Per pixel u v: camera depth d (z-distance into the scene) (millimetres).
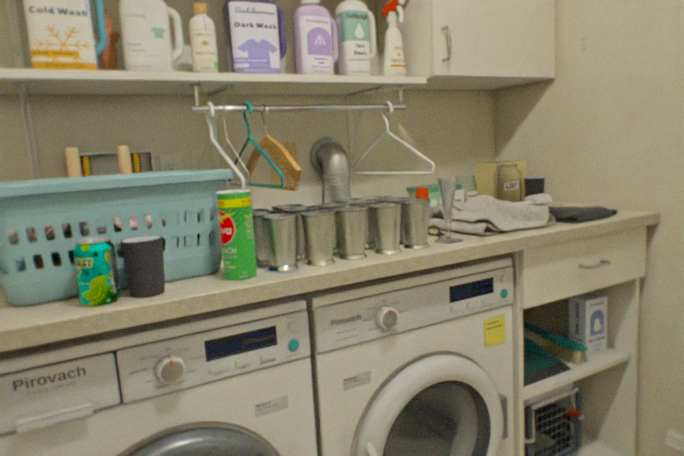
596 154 1808
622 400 1789
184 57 1575
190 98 1595
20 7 1365
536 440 1694
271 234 1099
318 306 1147
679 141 1565
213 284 1033
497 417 1381
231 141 1669
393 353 1254
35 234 950
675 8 1530
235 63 1461
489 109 2180
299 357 1126
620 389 1790
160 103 1555
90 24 1271
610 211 1576
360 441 1209
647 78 1625
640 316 1740
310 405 1157
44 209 925
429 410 1663
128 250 940
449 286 1310
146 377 974
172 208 1044
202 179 1052
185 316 1054
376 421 1202
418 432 1685
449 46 1619
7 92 1335
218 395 1052
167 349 988
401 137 1982
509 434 1481
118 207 990
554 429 1899
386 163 1961
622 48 1683
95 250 904
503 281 1395
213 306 977
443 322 1321
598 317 1748
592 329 1742
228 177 1086
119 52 1488
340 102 1843
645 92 1636
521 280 1419
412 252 1234
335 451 1201
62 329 858
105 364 937
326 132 1828
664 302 1664
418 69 1711
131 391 964
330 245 1150
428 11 1636
